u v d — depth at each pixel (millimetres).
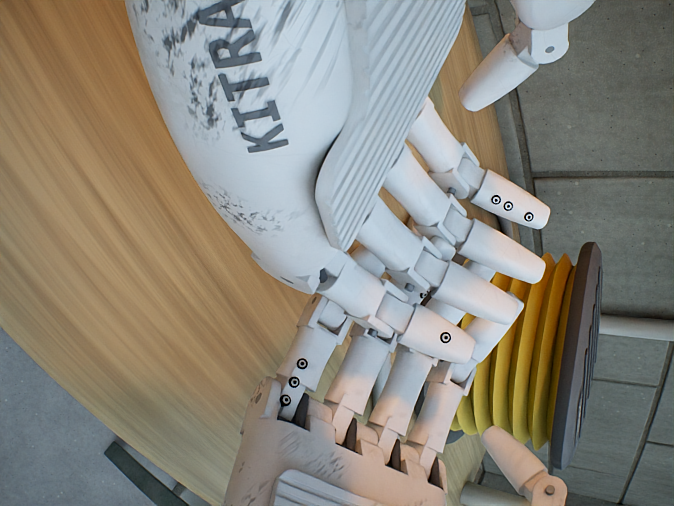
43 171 110
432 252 139
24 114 103
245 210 67
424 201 135
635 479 772
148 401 142
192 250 155
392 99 66
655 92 332
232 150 53
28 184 106
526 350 267
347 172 61
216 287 165
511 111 434
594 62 349
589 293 248
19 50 99
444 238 145
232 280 171
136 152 134
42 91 106
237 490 100
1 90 96
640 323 489
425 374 154
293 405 129
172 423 150
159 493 704
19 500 677
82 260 122
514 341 278
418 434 151
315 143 56
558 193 466
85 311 123
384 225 123
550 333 261
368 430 140
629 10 298
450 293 138
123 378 134
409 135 136
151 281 142
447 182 150
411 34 61
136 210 136
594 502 911
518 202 148
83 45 115
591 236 477
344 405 136
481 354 160
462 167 149
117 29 123
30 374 718
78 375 121
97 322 126
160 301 145
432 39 75
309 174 60
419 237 137
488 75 122
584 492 926
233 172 58
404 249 130
